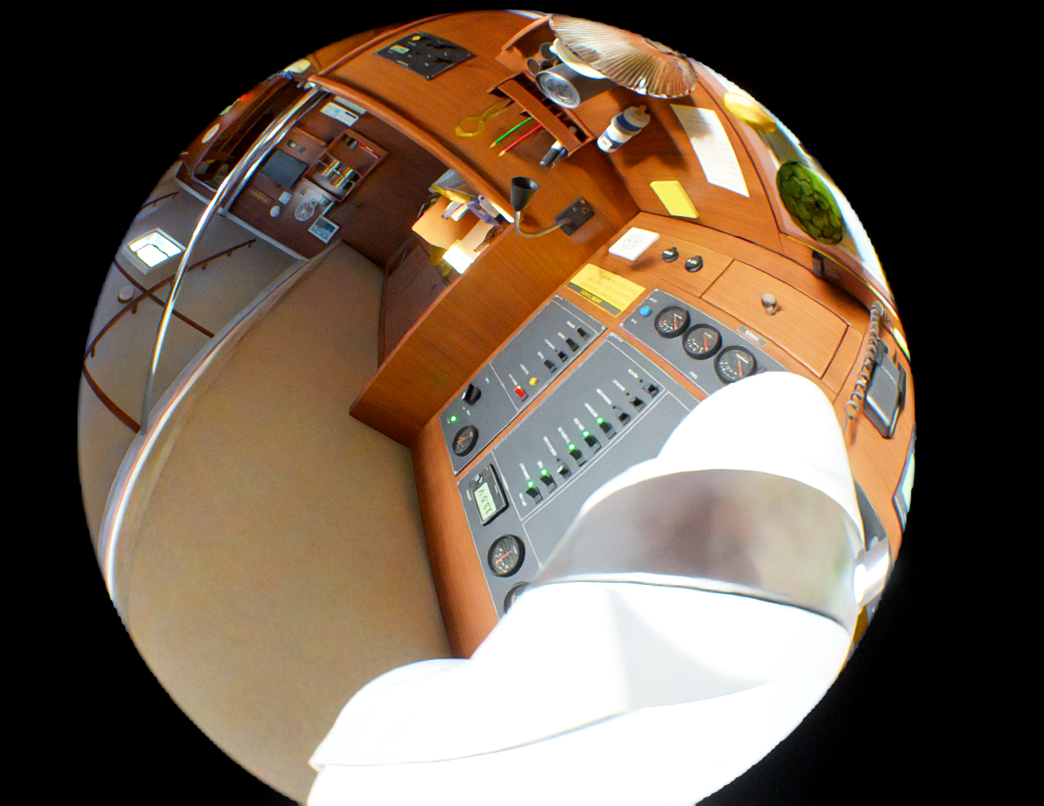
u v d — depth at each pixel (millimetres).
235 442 399
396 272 1820
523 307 681
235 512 328
